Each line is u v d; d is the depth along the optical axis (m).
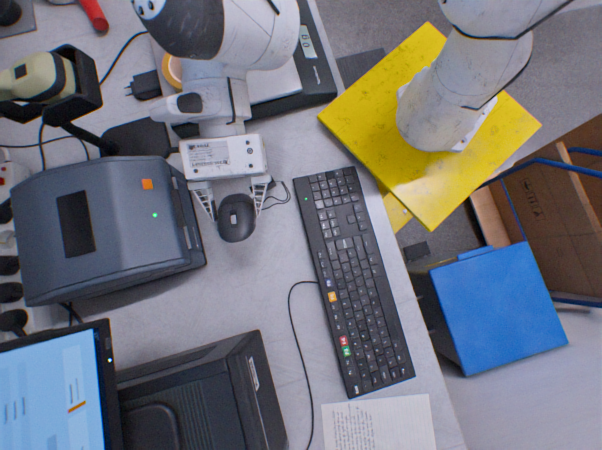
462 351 0.843
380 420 0.551
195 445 0.382
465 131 0.529
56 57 0.403
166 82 0.584
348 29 1.702
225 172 0.406
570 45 1.691
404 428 0.549
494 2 0.263
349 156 0.634
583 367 0.745
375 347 0.546
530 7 0.271
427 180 0.588
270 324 0.578
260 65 0.345
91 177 0.455
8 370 0.240
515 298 0.867
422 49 0.635
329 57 0.671
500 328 0.853
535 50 1.685
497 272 0.878
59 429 0.268
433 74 0.462
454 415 0.554
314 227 0.579
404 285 0.591
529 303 0.865
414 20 1.713
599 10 1.728
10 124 0.643
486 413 0.680
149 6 0.242
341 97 0.616
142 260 0.448
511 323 0.855
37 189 0.448
